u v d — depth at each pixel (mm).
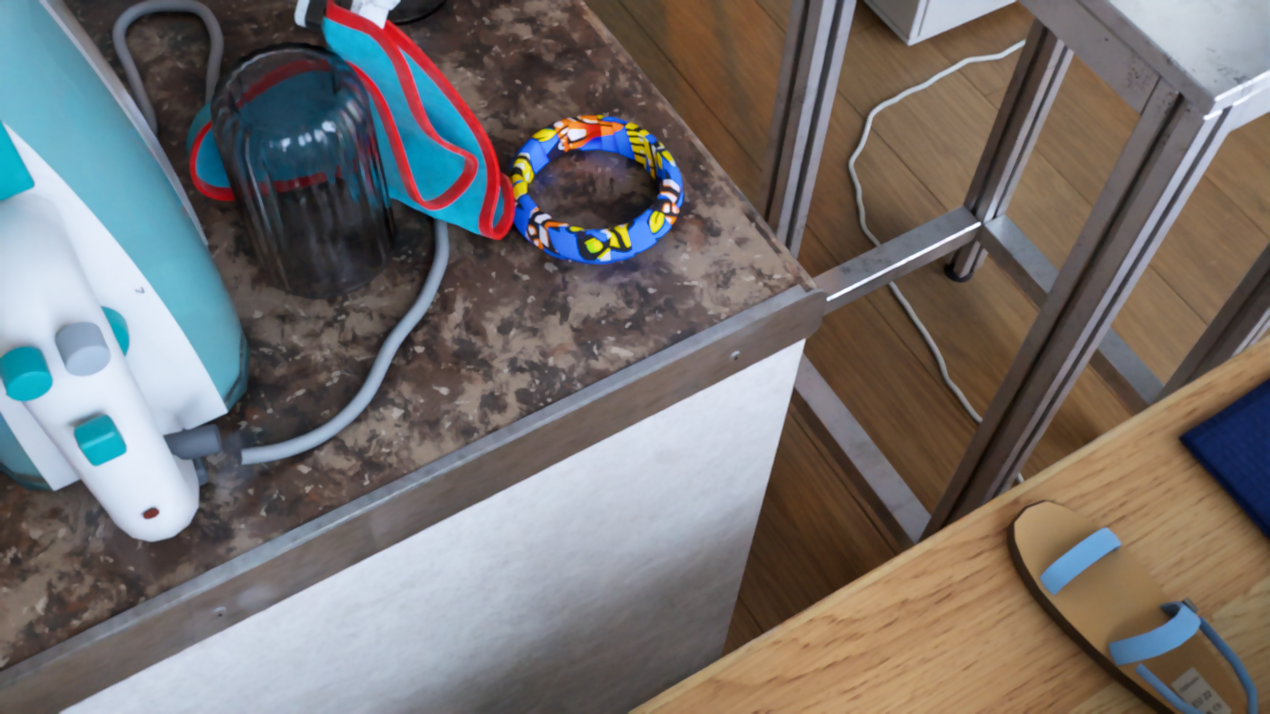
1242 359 762
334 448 527
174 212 464
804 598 1465
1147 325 1694
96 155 405
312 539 504
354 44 509
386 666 650
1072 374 1020
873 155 1841
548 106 636
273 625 547
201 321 485
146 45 650
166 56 647
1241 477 704
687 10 1993
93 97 411
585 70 651
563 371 552
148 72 640
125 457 401
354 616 584
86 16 661
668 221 582
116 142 421
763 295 578
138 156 439
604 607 761
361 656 623
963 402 1609
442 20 667
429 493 527
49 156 382
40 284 359
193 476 487
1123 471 717
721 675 644
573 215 599
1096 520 699
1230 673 653
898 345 1661
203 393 507
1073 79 1943
